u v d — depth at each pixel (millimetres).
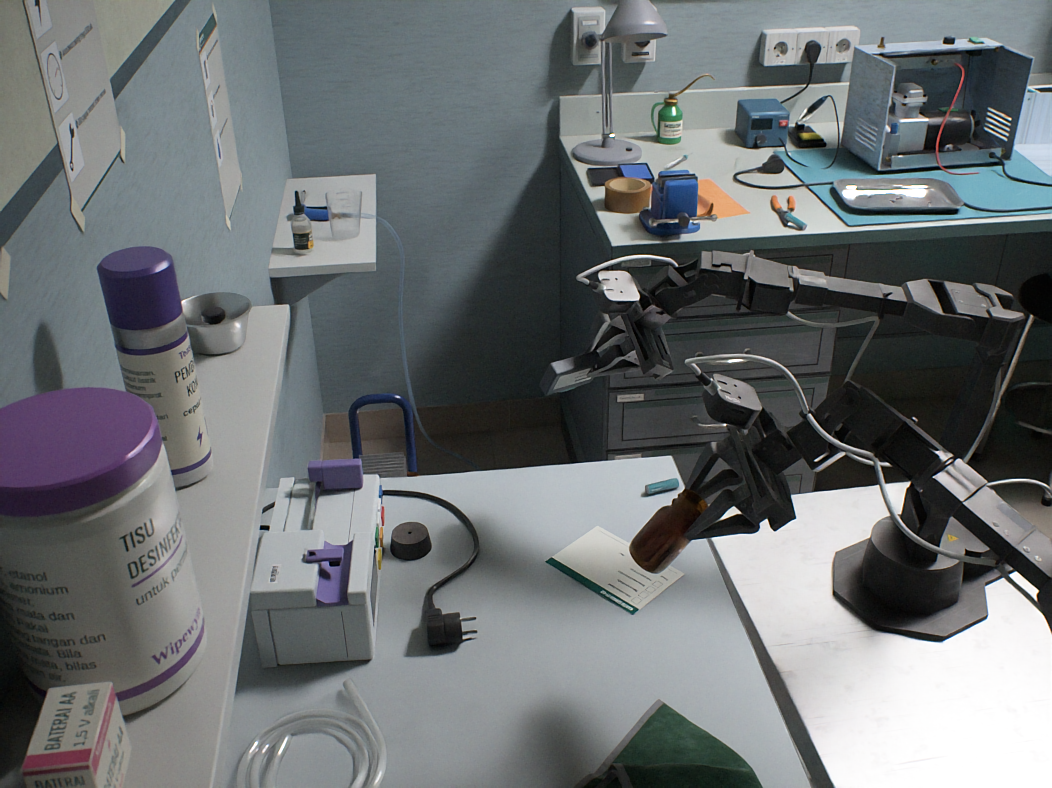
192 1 1603
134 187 1181
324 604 1210
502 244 2970
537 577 1382
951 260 3098
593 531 1459
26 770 605
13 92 835
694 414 2454
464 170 2850
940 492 987
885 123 2431
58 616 660
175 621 711
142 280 838
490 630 1299
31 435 661
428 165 2831
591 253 2457
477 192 2885
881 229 2236
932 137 2514
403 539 1413
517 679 1230
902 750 1274
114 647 681
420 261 2966
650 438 2473
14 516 623
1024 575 954
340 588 1230
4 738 702
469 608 1333
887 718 1317
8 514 623
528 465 3105
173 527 696
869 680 1371
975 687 1358
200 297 1179
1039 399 3376
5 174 805
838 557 1566
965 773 1244
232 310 1187
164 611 699
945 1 2775
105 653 681
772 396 2454
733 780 1075
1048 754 1266
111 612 669
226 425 1027
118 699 702
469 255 2975
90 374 974
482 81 2736
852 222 2251
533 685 1221
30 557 636
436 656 1263
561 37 2704
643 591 1354
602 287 1271
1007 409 2938
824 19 2761
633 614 1318
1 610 697
